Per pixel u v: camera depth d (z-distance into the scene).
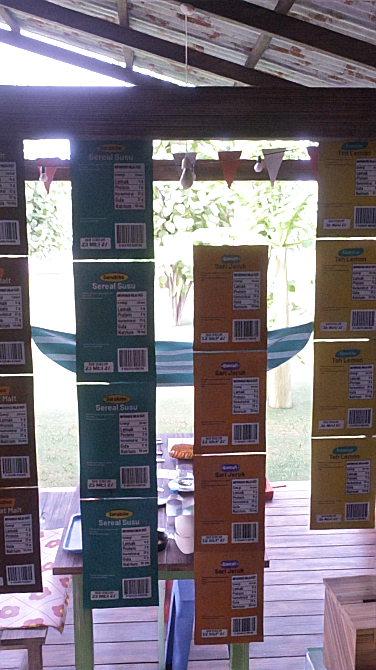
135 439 0.627
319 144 0.598
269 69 3.606
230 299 0.614
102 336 0.610
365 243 0.615
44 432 5.794
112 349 0.612
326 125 0.562
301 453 5.188
